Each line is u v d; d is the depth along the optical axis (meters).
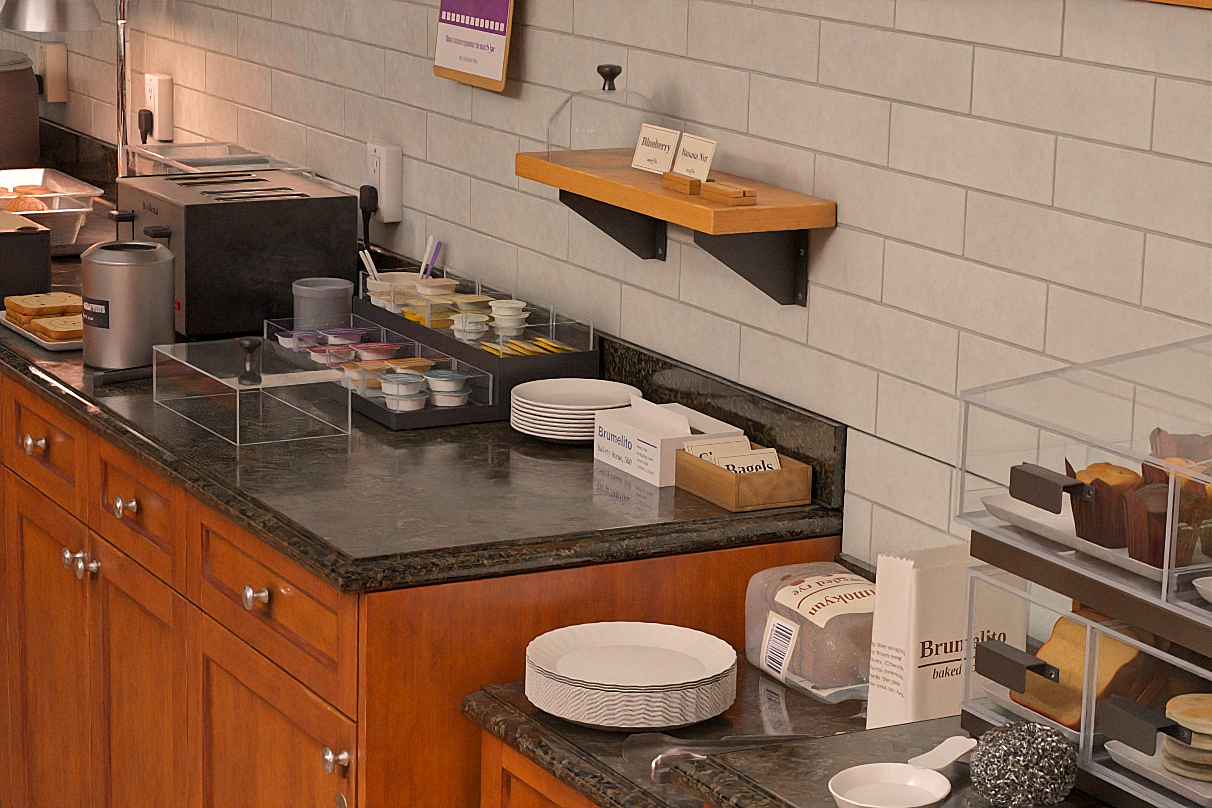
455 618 3.246
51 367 4.122
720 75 3.625
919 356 3.293
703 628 3.408
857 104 3.362
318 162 4.765
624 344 3.877
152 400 3.933
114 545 3.933
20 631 4.345
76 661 4.134
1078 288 3.028
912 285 3.294
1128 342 2.963
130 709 3.942
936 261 3.248
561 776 3.038
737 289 3.631
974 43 3.155
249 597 3.425
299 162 4.836
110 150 5.625
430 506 3.421
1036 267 3.088
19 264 4.496
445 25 4.212
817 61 3.430
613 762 3.016
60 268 4.892
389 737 3.237
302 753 3.405
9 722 4.429
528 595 3.286
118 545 3.907
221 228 4.291
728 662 3.162
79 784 4.169
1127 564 2.441
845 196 3.399
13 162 5.531
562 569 3.301
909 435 3.323
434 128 4.367
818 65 3.430
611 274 3.917
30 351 4.226
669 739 2.966
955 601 3.027
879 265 3.349
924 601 3.005
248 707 3.548
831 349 3.453
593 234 3.952
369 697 3.215
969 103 3.170
